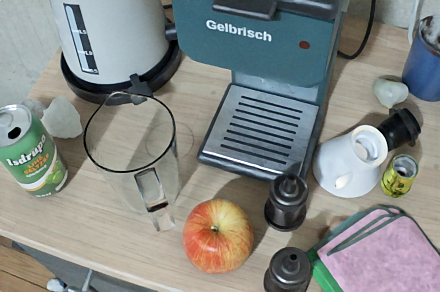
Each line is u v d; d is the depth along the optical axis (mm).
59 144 583
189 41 374
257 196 526
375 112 580
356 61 630
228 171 535
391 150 530
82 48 544
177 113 598
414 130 511
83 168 561
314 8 296
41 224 522
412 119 513
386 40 650
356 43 649
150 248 499
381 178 505
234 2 304
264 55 356
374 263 459
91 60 557
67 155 573
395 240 471
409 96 591
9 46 1125
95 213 526
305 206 496
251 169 519
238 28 340
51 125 550
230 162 526
